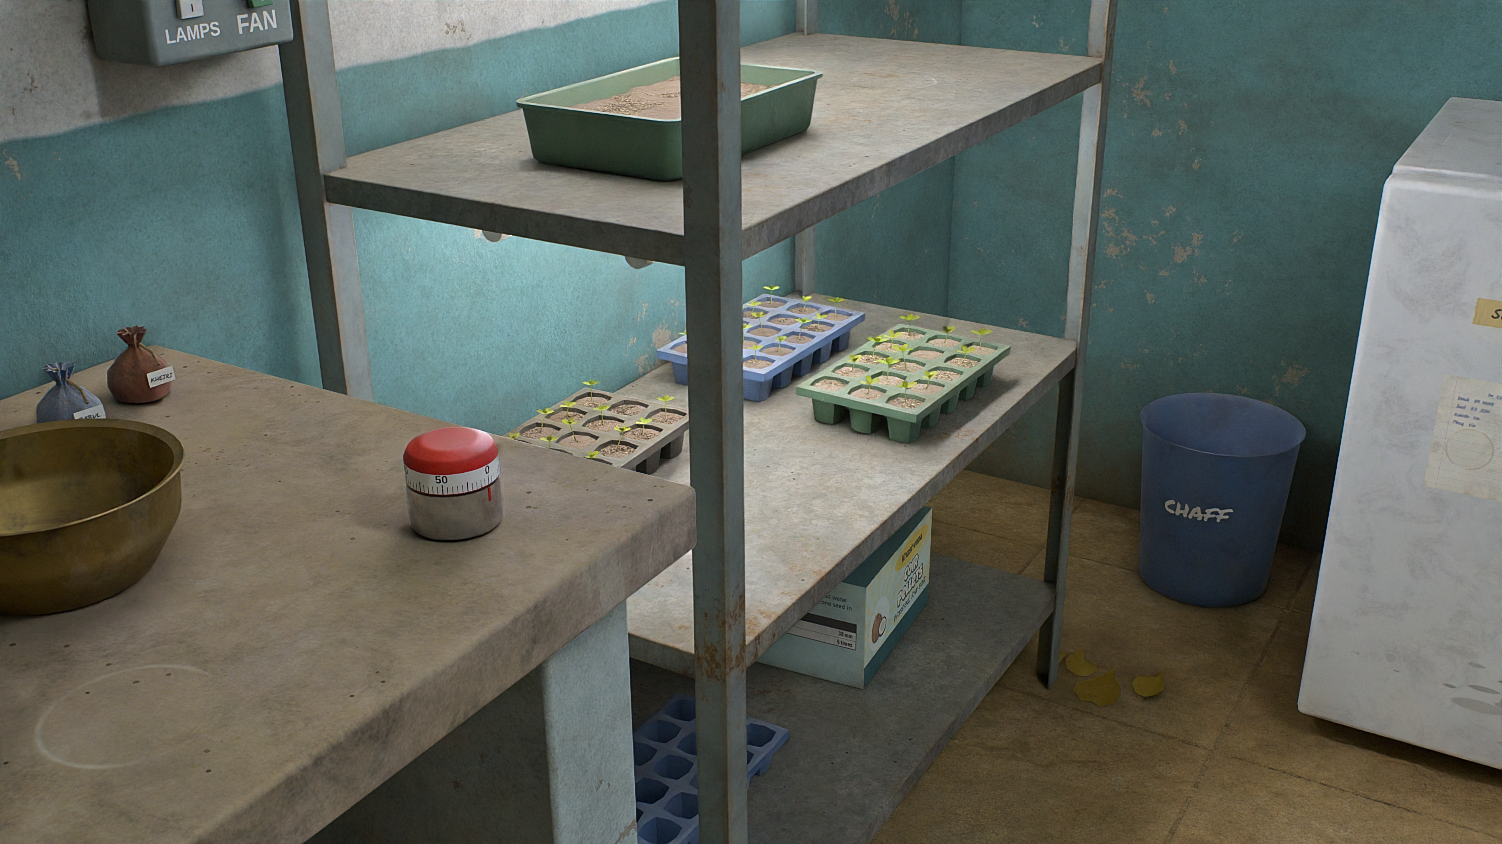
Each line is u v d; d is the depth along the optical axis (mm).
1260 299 2615
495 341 1742
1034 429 2936
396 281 1579
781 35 2171
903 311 2239
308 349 1489
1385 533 2021
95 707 802
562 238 1274
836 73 1865
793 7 2185
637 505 1023
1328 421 2627
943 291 2907
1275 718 2242
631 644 1403
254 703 805
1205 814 2035
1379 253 1899
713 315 1214
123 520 876
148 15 1169
